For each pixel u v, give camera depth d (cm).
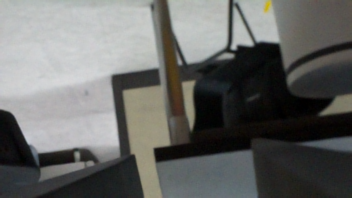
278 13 172.9
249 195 231.1
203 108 245.4
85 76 347.7
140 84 346.5
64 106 398.1
